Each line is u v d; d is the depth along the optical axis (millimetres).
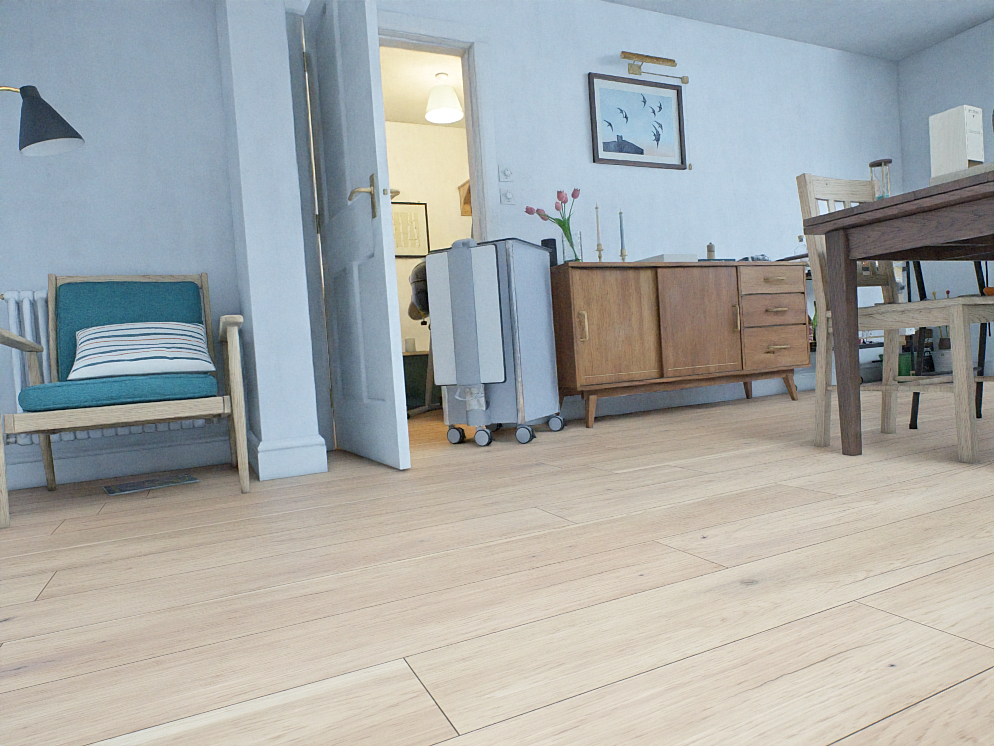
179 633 957
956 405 1746
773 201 4179
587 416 3088
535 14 3426
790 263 3592
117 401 1885
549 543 1275
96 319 2311
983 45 4213
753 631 831
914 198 1665
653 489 1684
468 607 978
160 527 1649
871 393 3780
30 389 1800
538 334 2891
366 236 2352
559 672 761
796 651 771
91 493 2236
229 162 2685
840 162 4458
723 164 3994
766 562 1081
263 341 2267
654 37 3767
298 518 1641
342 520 1586
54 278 2360
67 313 2285
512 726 657
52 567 1354
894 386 1911
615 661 778
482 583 1077
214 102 2751
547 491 1751
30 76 2473
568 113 3512
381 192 2199
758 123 4124
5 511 1767
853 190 2248
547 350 2979
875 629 813
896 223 1774
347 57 2435
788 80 4242
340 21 2477
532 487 1816
